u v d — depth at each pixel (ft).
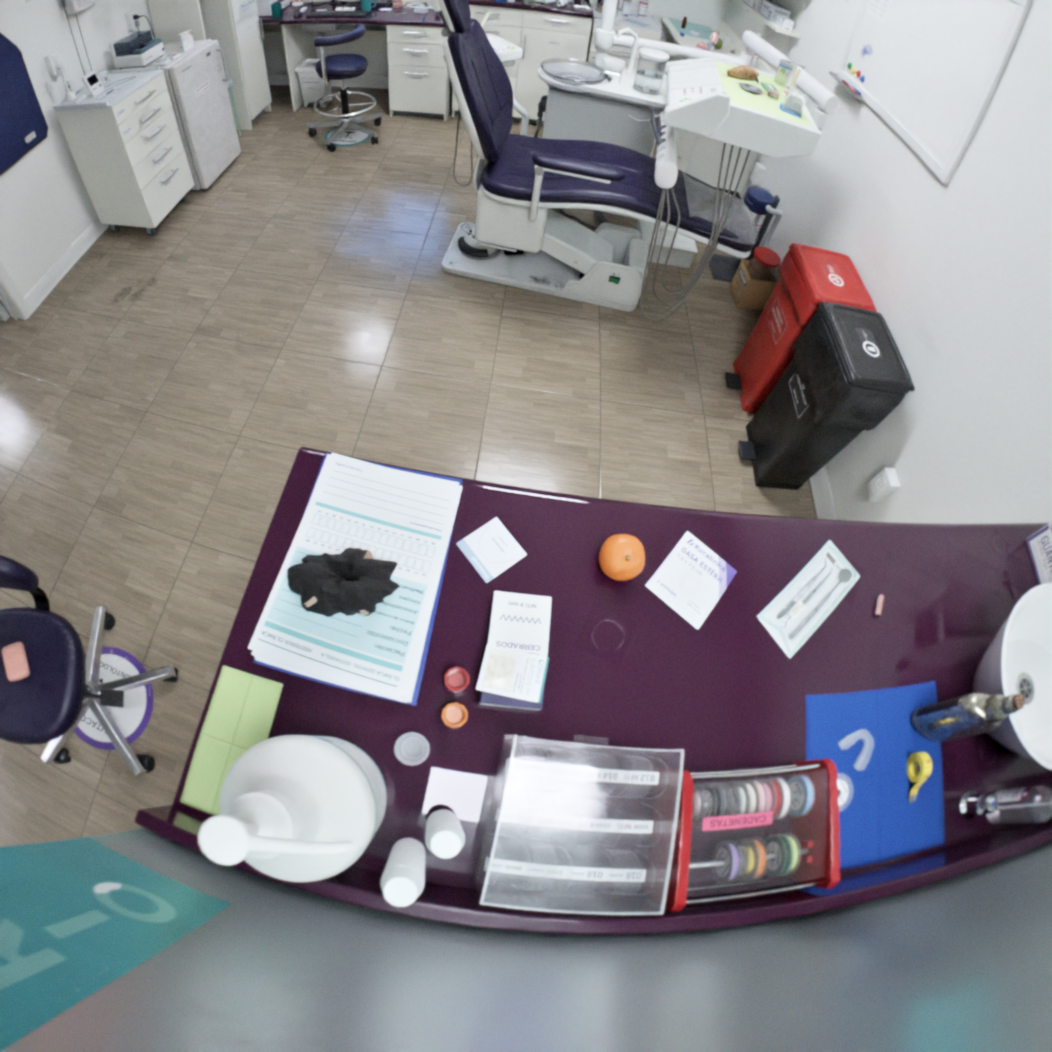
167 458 6.032
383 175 10.488
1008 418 2.827
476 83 6.061
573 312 7.861
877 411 4.295
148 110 7.900
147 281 8.282
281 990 0.560
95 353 7.166
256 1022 0.428
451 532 2.491
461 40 5.693
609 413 6.609
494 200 6.994
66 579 4.832
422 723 1.878
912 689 1.702
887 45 4.617
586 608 2.226
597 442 6.314
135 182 8.072
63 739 3.416
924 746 1.476
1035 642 1.596
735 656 2.002
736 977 0.645
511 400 6.755
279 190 10.133
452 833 1.265
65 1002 0.300
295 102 12.682
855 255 5.524
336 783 1.224
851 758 1.546
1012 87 2.765
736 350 7.355
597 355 7.283
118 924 0.600
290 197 9.949
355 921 1.039
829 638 1.989
